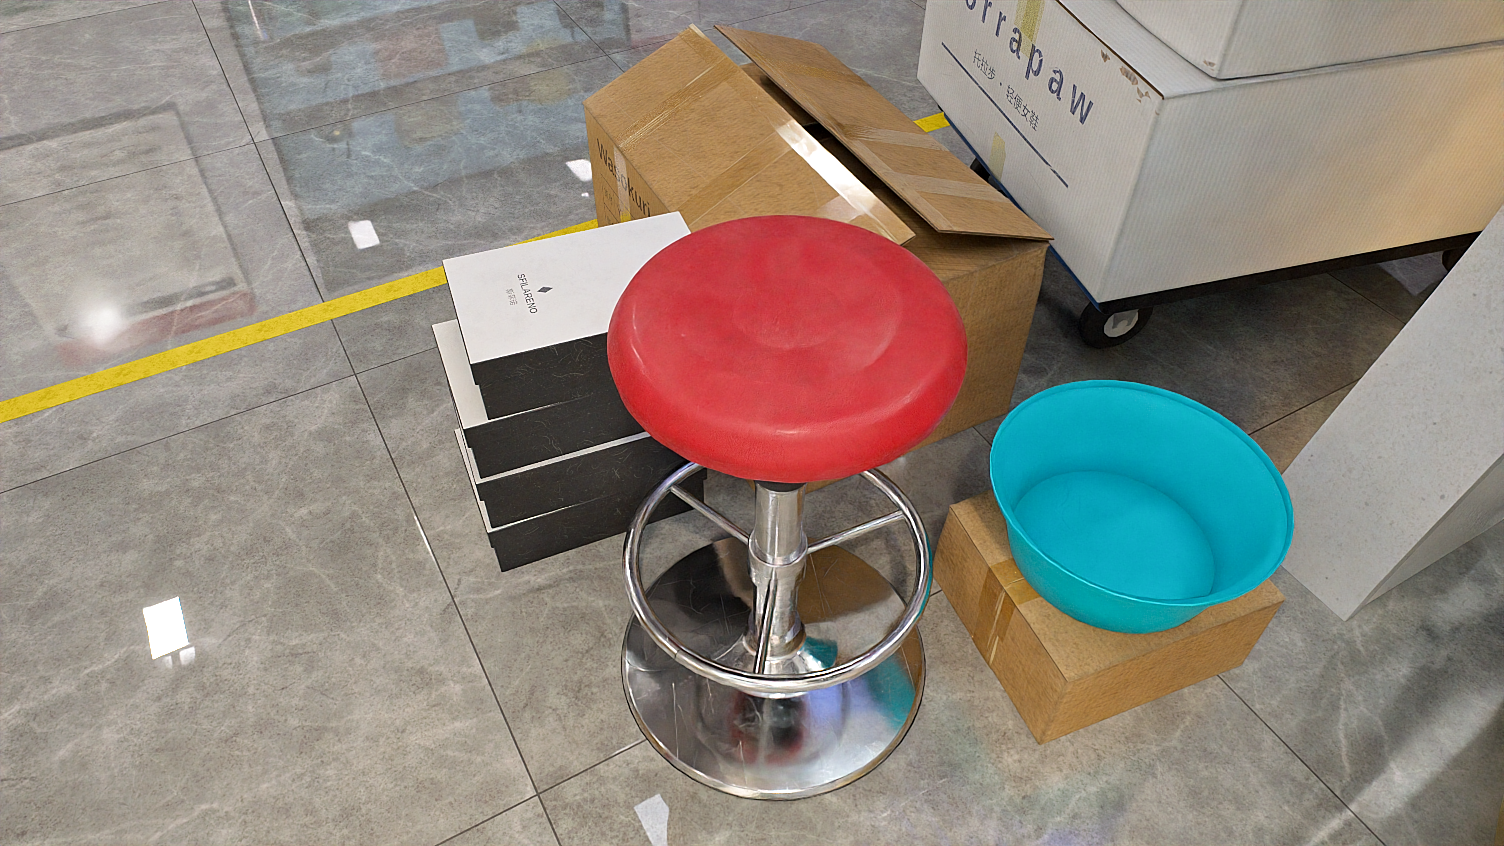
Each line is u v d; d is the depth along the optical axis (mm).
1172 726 1254
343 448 1562
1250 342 1742
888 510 1485
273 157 2122
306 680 1290
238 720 1252
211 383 1659
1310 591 1392
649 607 1106
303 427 1592
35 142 2156
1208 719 1261
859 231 990
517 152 2140
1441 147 1443
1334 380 1679
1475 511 1350
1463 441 1230
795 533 1109
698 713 1238
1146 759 1224
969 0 1667
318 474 1526
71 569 1405
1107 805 1185
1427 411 1259
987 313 1421
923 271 948
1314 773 1213
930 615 1362
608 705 1269
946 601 1377
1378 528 1308
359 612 1360
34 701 1268
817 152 1381
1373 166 1431
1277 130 1334
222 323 1761
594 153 1665
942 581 1378
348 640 1331
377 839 1153
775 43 1677
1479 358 1214
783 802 1185
